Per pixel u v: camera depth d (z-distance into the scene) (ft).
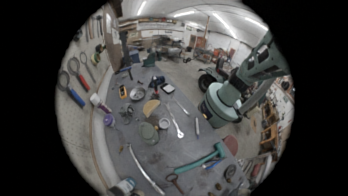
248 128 4.036
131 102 1.486
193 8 3.817
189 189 0.466
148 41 14.886
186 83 6.917
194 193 0.380
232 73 0.871
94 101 0.697
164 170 0.733
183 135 1.169
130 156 0.781
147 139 0.851
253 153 2.159
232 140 1.831
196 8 3.628
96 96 0.739
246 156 2.286
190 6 3.266
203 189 0.424
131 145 0.901
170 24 12.720
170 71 8.194
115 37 2.530
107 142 0.788
